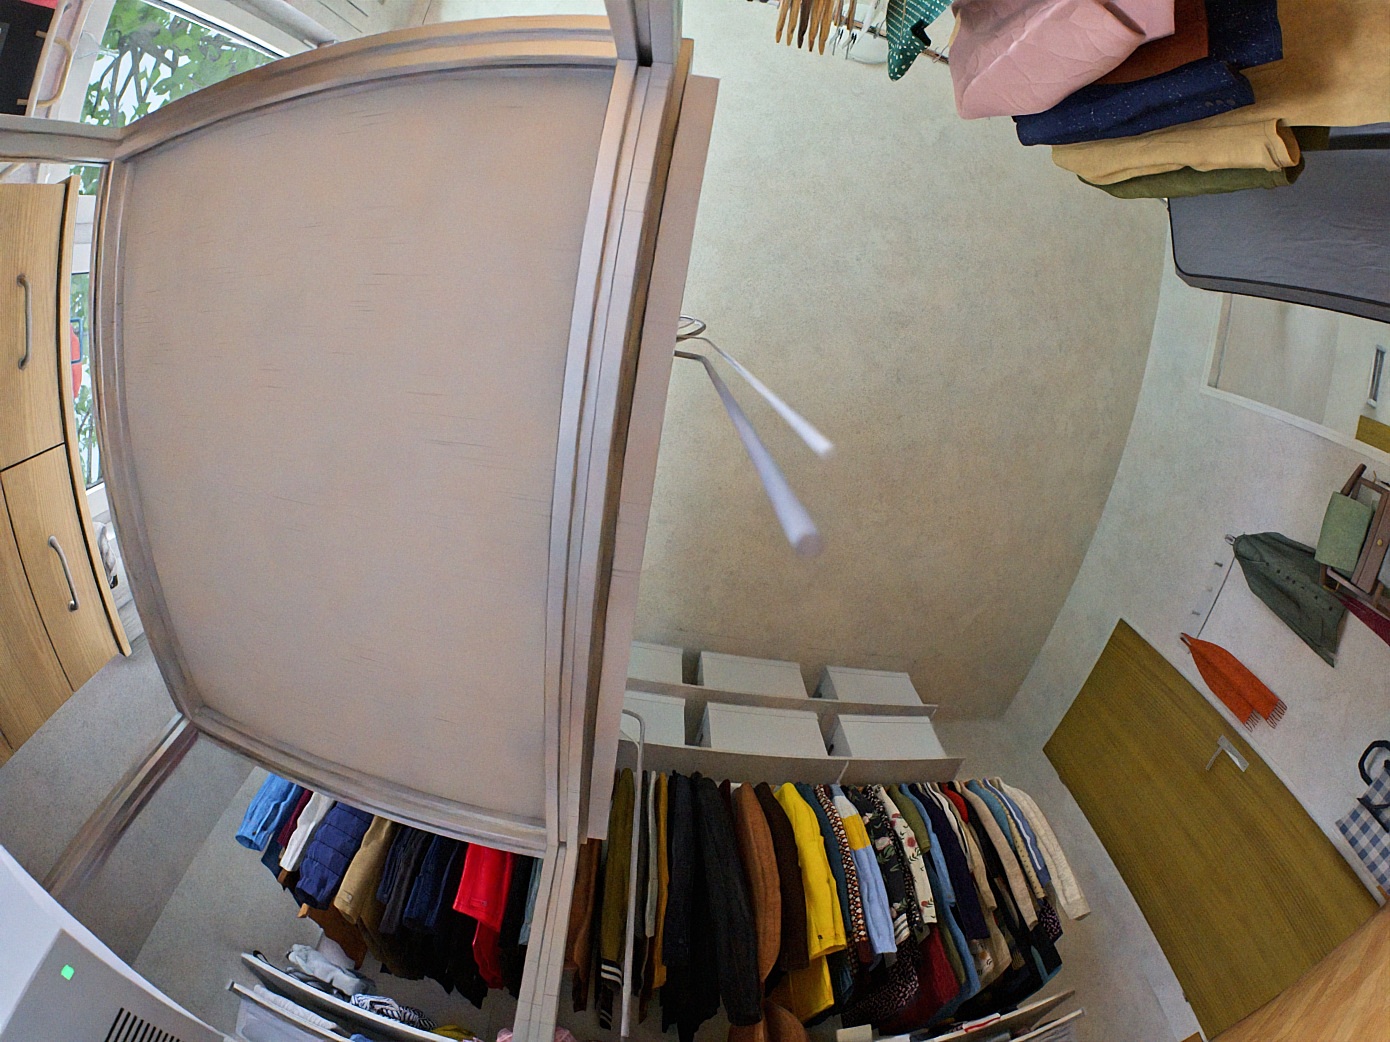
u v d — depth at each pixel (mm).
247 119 322
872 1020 923
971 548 2260
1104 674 1953
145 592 512
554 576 483
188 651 601
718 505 2166
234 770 1301
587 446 449
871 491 2149
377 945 836
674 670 2240
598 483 450
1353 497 637
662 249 406
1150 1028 672
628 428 482
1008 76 477
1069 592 2381
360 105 344
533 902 959
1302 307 1598
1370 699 469
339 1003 618
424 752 647
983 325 1874
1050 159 1556
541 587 542
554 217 407
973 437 2058
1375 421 1266
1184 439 1634
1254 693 997
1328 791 528
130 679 827
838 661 2480
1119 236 1657
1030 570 2317
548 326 444
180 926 704
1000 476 2125
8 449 277
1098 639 2075
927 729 2081
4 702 244
